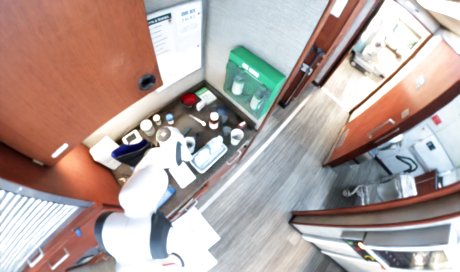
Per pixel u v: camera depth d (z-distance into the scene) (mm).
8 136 174
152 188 379
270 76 687
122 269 260
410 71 1234
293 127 2352
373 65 3658
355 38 1929
